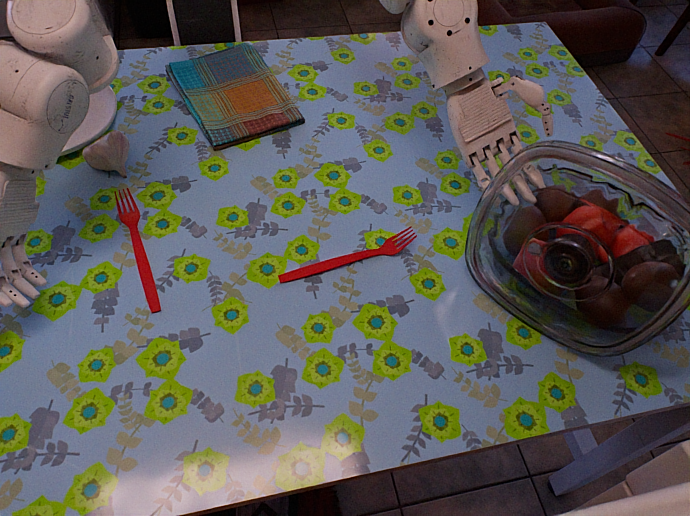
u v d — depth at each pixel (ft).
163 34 7.541
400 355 2.151
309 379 2.065
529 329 2.263
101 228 2.426
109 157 2.518
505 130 2.263
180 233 2.439
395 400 2.038
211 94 2.974
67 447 1.858
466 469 4.347
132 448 1.871
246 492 1.811
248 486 1.823
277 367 2.086
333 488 4.192
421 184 2.726
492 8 7.343
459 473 4.324
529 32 3.648
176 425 1.928
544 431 2.006
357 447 1.925
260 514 4.033
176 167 2.681
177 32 3.330
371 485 4.224
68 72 1.788
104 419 1.923
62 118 1.835
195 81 3.027
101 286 2.247
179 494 1.794
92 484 1.794
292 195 2.622
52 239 2.372
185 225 2.468
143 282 2.253
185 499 1.786
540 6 8.005
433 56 2.114
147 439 1.892
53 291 2.218
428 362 2.141
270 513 4.042
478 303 2.323
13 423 1.894
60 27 1.744
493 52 3.476
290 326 2.195
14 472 1.800
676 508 1.368
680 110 7.396
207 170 2.683
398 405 2.028
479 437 1.976
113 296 2.223
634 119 7.209
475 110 2.217
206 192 2.596
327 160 2.783
